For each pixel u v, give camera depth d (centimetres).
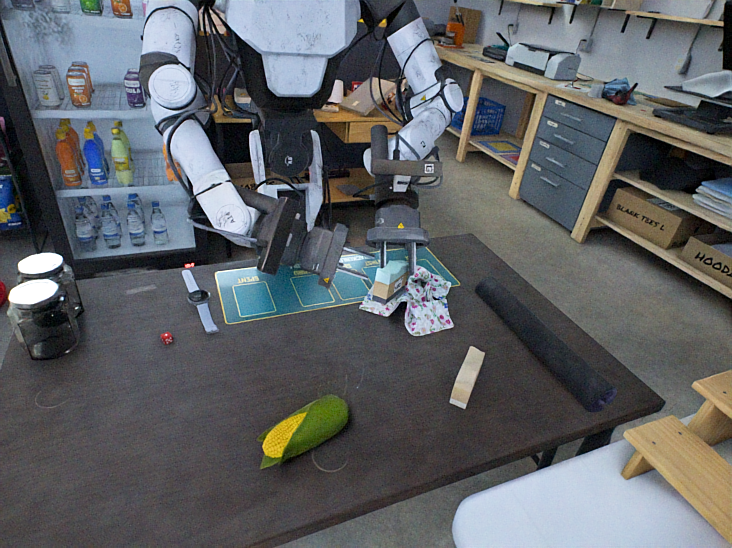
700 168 289.9
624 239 310.7
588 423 78.8
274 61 97.2
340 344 89.0
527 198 341.4
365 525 133.2
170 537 57.0
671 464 64.6
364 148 291.1
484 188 364.2
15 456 63.9
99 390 74.4
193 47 87.9
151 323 88.7
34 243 213.5
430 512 138.3
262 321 92.4
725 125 228.9
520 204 344.1
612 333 221.7
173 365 80.3
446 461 69.7
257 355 84.3
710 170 256.6
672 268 282.9
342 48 99.5
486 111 438.0
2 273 214.0
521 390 83.6
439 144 450.6
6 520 57.1
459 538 61.8
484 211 326.9
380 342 90.6
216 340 86.5
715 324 236.9
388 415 75.8
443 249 124.7
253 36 91.9
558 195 311.2
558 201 311.9
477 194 352.3
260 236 80.1
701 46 281.4
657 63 306.7
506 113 446.0
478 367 79.3
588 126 282.6
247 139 260.1
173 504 60.4
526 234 302.6
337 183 267.2
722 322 239.1
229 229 78.4
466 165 406.2
